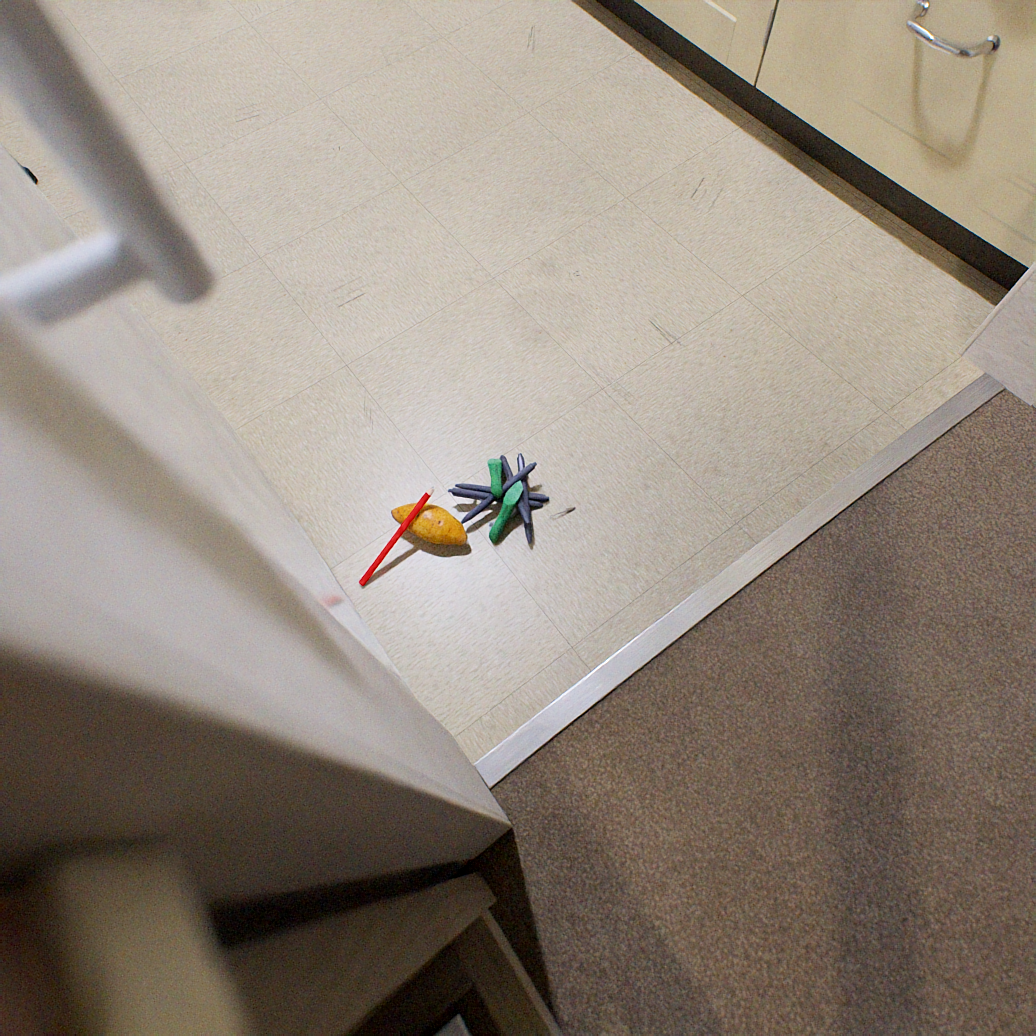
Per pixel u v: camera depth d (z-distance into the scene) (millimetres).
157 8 1582
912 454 1030
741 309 1166
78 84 193
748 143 1330
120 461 173
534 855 830
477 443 1078
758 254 1214
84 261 230
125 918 118
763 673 908
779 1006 762
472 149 1362
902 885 804
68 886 111
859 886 805
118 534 132
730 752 869
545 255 1238
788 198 1266
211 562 192
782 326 1146
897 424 1058
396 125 1400
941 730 871
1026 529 977
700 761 866
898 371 1098
